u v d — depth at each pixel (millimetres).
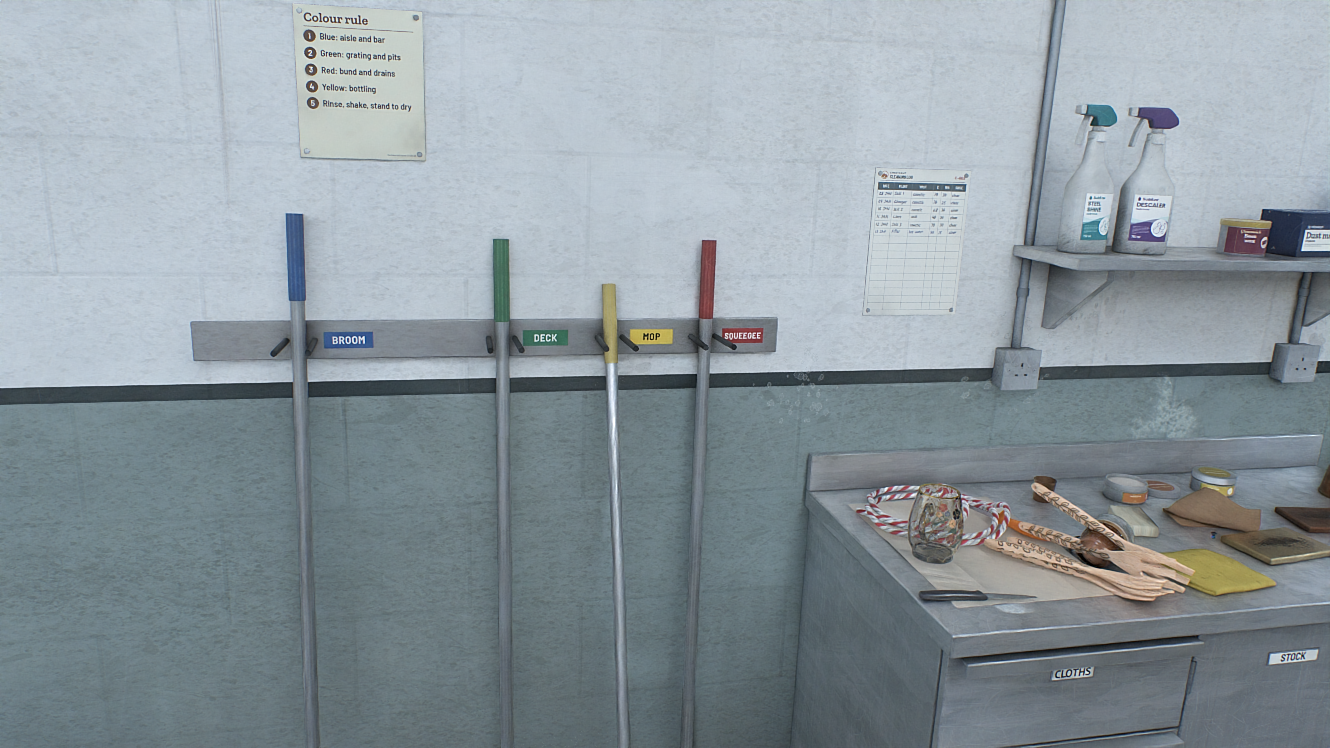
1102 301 2104
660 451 1957
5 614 1748
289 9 1608
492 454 1879
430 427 1838
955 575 1667
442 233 1754
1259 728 1697
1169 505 2034
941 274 1997
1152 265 1851
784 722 2192
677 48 1766
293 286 1677
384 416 1813
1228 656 1637
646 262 1853
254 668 1879
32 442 1686
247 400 1750
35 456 1693
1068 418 2160
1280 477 2236
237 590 1833
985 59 1905
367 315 1760
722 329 1906
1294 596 1640
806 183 1886
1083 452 2163
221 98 1618
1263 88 2062
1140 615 1553
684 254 1866
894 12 1840
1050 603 1581
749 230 1883
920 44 1867
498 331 1780
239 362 1730
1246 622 1594
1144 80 1994
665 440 1954
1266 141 2096
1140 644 1559
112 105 1585
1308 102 2096
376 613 1907
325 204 1697
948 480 2101
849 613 1864
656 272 1862
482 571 1935
